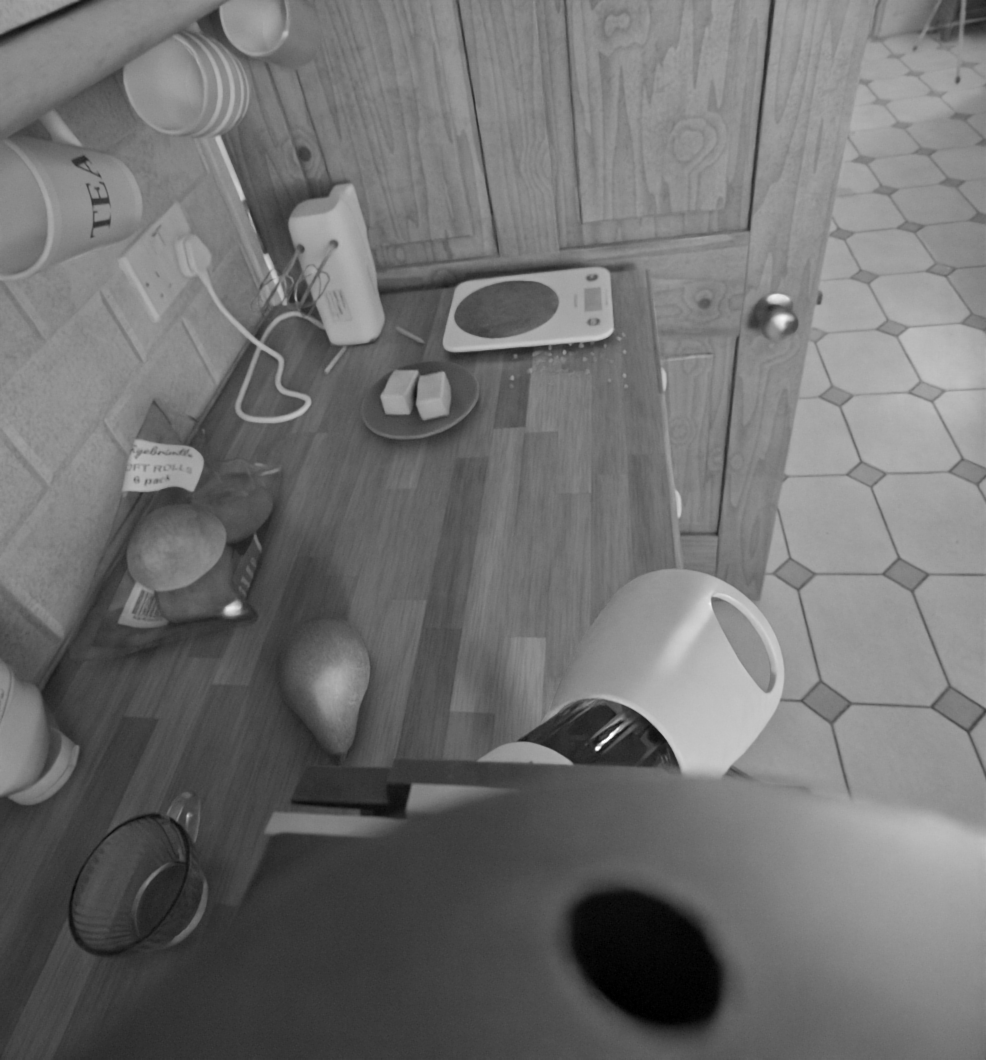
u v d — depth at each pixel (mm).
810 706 1382
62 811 555
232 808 529
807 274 1003
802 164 899
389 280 1114
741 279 1024
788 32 801
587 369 831
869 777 1270
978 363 1973
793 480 1798
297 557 705
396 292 1128
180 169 889
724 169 923
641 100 878
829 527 1673
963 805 1212
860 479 1759
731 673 275
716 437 1259
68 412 693
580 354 858
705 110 875
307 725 533
